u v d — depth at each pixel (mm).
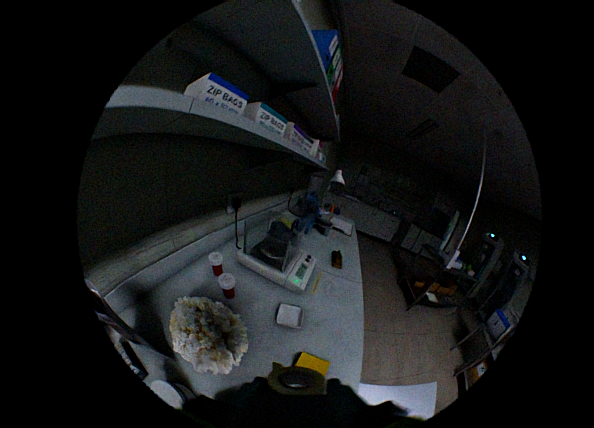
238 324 182
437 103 714
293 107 593
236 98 151
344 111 1971
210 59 94
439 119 971
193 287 267
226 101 137
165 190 202
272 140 239
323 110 572
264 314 296
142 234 148
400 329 999
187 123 103
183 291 234
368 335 956
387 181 3570
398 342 826
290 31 82
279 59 202
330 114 601
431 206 2790
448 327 810
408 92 889
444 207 2577
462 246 2477
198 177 300
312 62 211
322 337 269
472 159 1056
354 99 1691
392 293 1631
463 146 1023
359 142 3466
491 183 922
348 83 1274
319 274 522
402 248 3441
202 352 84
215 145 309
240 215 583
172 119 71
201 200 341
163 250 224
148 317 90
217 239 457
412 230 3154
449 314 1062
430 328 912
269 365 164
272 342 225
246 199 587
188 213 302
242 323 206
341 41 421
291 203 1199
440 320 999
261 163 484
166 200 213
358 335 283
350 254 738
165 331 101
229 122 127
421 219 3184
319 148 756
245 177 522
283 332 261
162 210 206
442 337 687
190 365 73
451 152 1487
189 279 281
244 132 181
